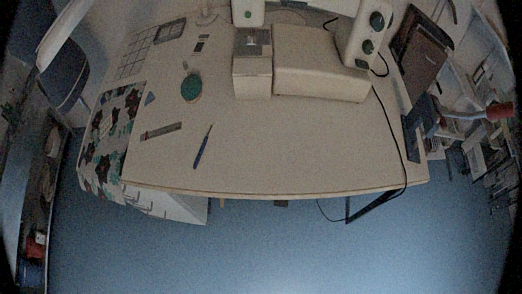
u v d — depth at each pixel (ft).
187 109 1.605
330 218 3.634
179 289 3.057
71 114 3.659
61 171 3.813
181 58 1.864
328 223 3.597
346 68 1.432
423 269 2.807
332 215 3.655
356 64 1.317
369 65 1.353
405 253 3.112
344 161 1.425
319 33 1.598
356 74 1.414
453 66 1.682
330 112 1.594
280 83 1.510
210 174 1.390
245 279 3.221
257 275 3.253
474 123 3.124
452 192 3.510
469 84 1.567
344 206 3.713
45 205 2.589
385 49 2.066
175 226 3.558
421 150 1.457
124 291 2.813
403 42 1.978
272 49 1.510
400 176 1.358
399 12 1.806
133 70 1.833
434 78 2.099
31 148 1.829
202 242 3.469
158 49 1.969
